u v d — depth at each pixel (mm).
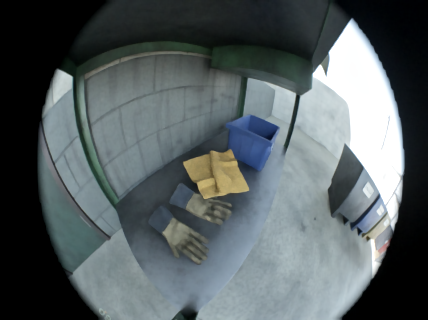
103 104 166
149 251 251
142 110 378
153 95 392
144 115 400
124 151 365
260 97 1633
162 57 303
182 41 288
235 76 853
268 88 1873
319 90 1515
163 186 508
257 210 463
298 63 229
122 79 198
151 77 327
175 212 417
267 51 287
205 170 626
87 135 122
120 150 339
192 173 598
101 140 217
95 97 108
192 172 603
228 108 999
